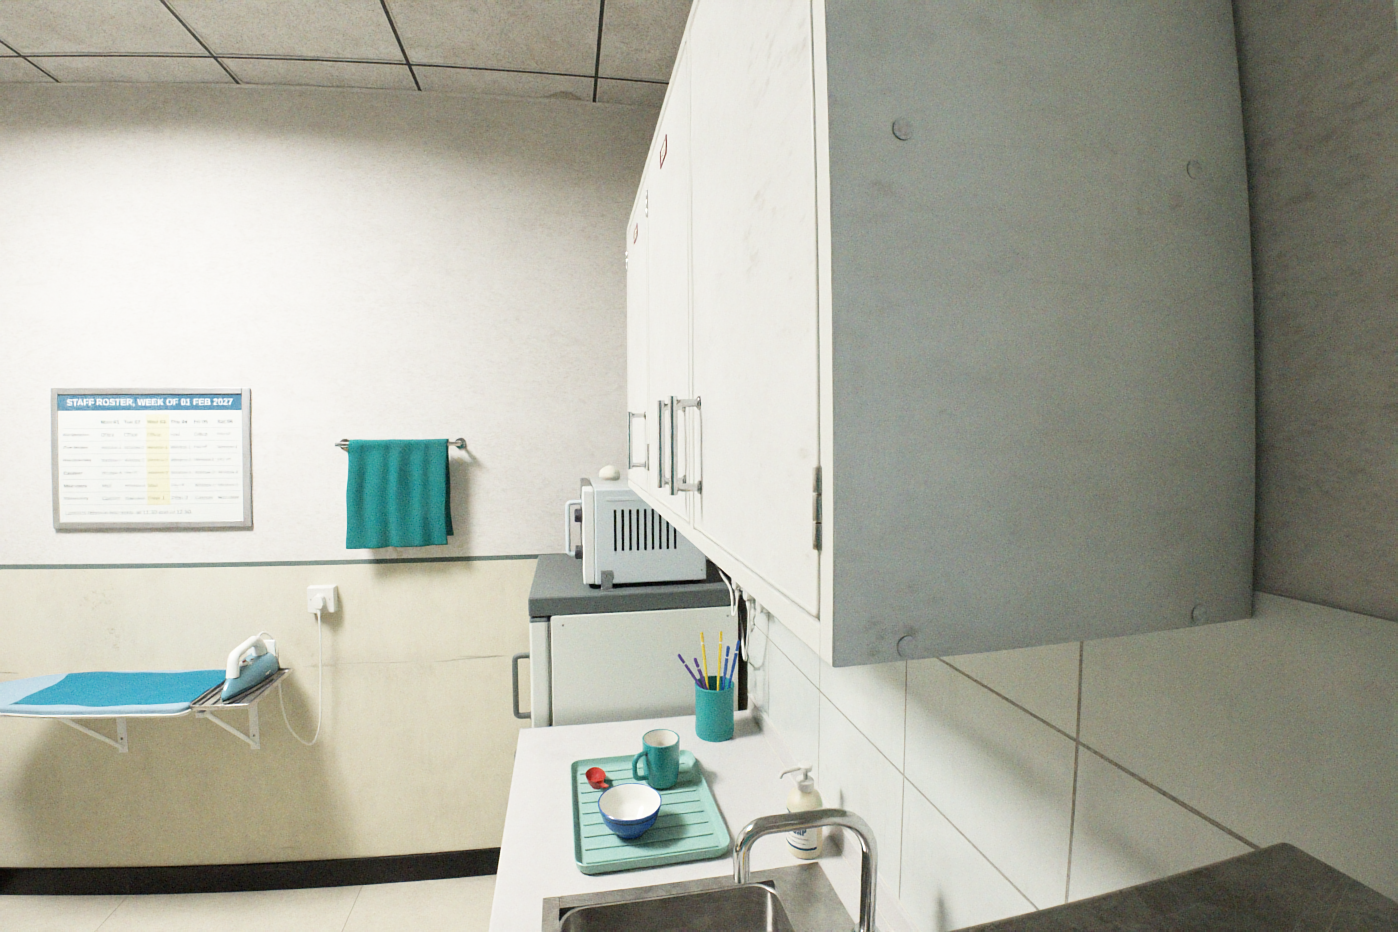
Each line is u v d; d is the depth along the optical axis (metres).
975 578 0.346
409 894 1.962
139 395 1.873
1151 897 0.268
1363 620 0.321
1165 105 0.372
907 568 0.339
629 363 1.448
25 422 1.818
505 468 2.090
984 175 0.347
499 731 2.088
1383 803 0.303
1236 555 0.383
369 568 2.013
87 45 1.645
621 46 1.805
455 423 2.061
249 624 1.945
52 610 1.832
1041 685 0.582
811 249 0.359
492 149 2.078
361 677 2.008
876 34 0.335
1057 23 0.357
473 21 1.670
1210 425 0.378
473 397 2.071
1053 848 0.556
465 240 2.064
